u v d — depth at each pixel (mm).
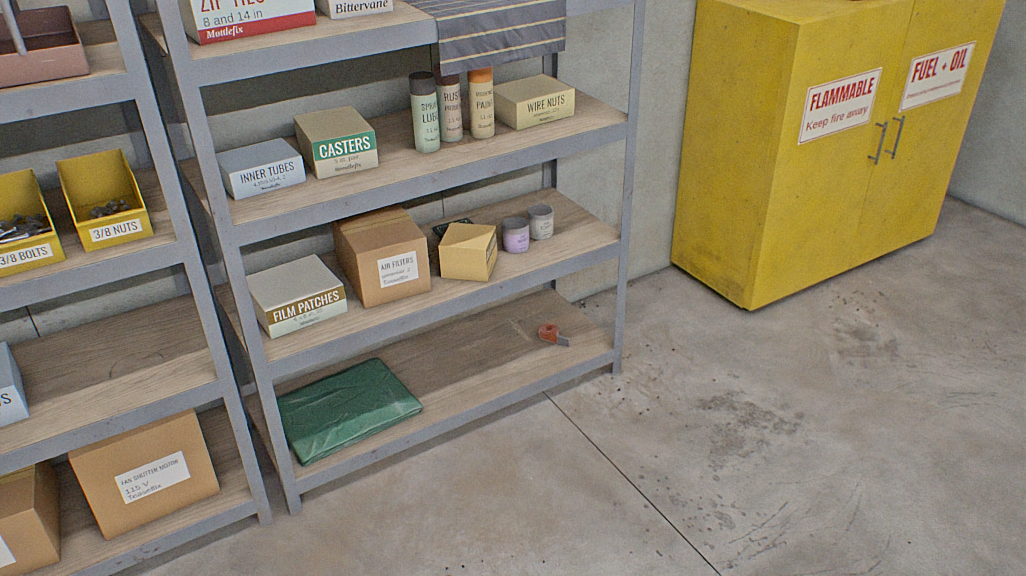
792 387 2740
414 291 2273
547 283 3065
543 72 2601
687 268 3301
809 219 2970
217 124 2143
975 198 3772
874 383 2748
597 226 2592
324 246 2487
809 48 2529
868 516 2275
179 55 1591
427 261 2242
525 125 2254
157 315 2227
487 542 2227
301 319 2147
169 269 2263
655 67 2847
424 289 2285
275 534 2269
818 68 2597
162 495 2146
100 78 1539
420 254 2220
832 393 2710
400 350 2767
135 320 2210
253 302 2165
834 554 2170
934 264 3370
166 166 1679
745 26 2644
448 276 2345
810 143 2759
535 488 2387
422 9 1894
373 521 2298
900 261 3396
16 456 1808
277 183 1964
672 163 3122
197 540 2258
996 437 2523
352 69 2266
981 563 2138
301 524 2296
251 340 1982
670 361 2872
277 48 1684
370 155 2042
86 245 1725
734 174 2897
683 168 3132
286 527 2288
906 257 3421
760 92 2674
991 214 3716
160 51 1988
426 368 2682
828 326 3025
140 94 1588
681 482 2394
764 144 2728
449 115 2148
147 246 1749
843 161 2909
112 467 2025
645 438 2551
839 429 2567
